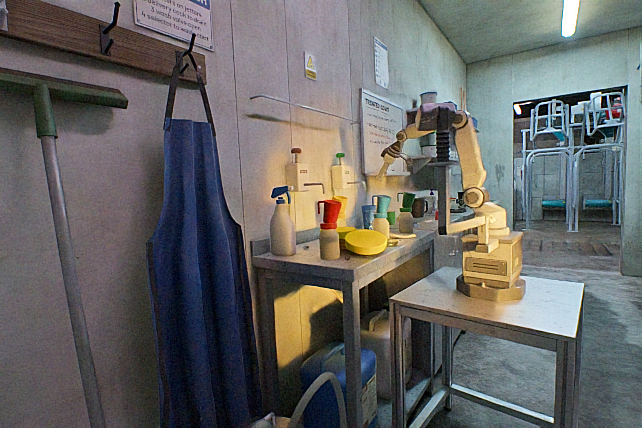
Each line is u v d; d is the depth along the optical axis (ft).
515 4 9.350
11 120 2.231
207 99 3.296
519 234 3.818
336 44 5.635
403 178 8.261
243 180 3.977
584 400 5.345
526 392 5.651
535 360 6.634
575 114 23.375
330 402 3.937
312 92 5.091
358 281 3.418
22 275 2.294
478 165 3.860
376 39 6.876
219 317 3.392
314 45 5.116
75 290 2.181
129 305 2.905
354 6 6.130
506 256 3.527
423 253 5.490
